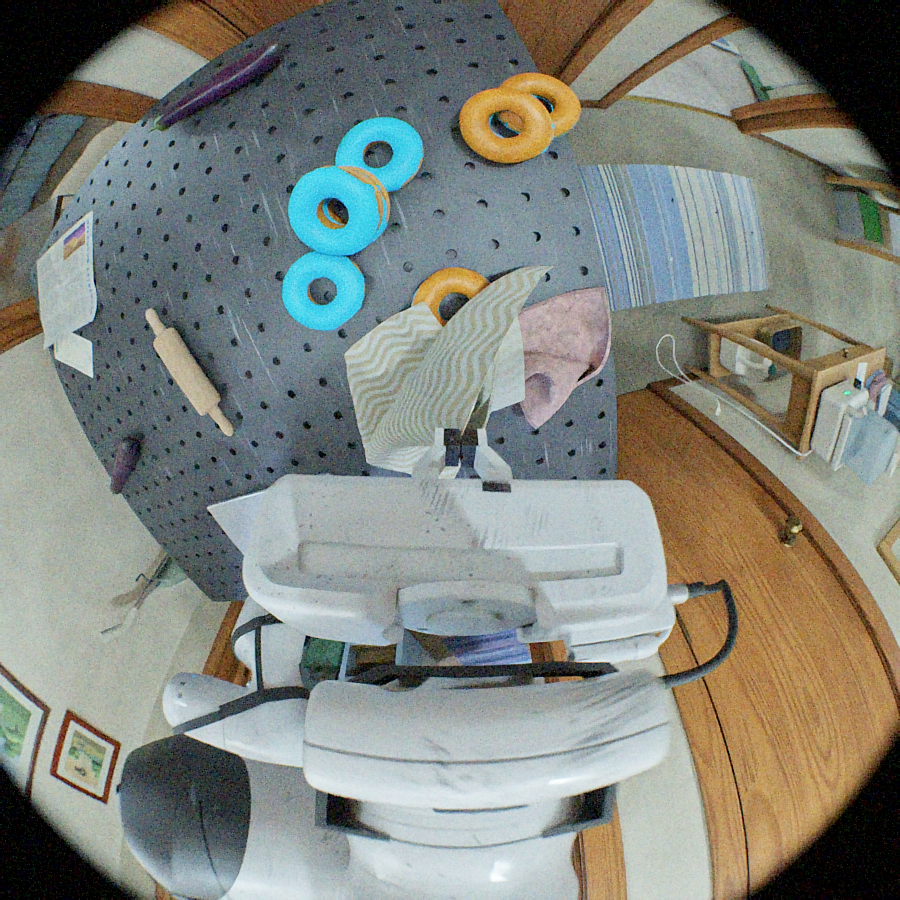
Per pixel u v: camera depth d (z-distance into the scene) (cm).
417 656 228.6
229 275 32.3
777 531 51.4
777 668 29.7
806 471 56.9
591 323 35.8
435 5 10.9
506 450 46.5
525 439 45.6
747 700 29.4
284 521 13.9
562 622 11.2
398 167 24.5
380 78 19.3
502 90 17.1
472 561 13.2
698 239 88.3
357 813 5.5
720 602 48.1
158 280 30.8
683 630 47.5
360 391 40.5
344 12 10.6
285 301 32.1
